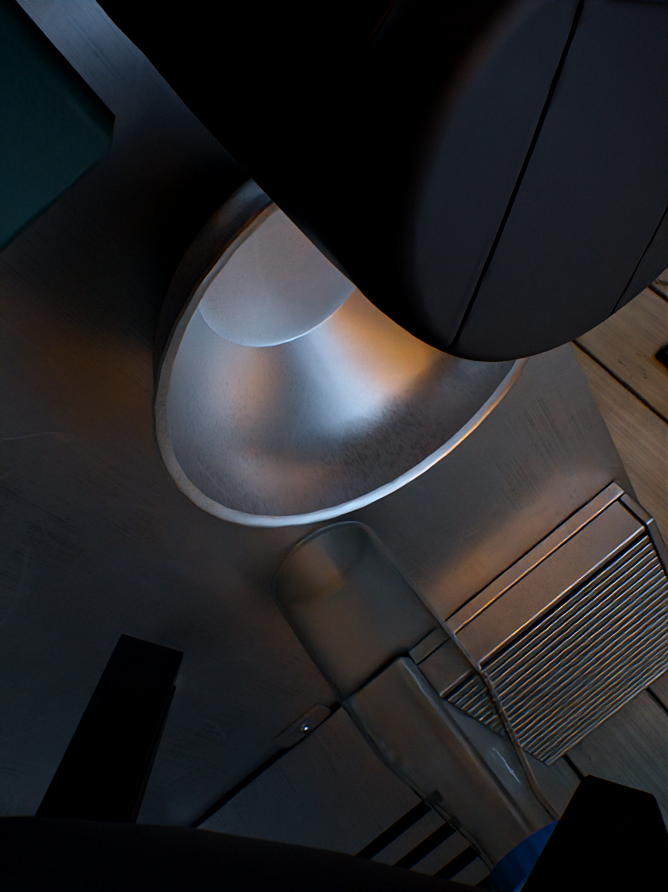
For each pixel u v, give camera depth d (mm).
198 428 375
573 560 668
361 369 422
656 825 60
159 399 313
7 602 443
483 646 671
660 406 1156
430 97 128
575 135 141
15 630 459
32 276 338
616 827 59
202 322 383
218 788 685
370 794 653
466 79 126
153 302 372
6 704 493
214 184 351
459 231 143
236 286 382
